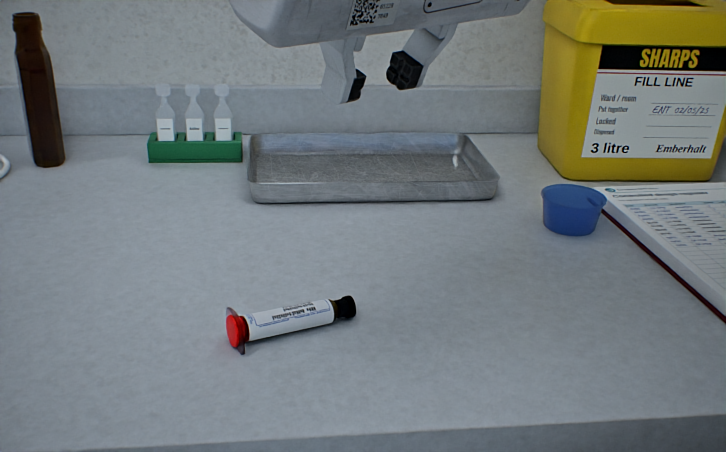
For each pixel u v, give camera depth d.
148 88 0.926
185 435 0.452
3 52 0.906
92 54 0.919
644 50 0.787
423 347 0.545
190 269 0.638
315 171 0.855
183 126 0.951
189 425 0.460
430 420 0.472
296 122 0.967
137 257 0.654
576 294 0.623
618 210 0.749
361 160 0.893
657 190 0.796
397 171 0.864
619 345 0.556
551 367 0.528
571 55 0.810
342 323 0.570
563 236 0.723
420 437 0.466
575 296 0.620
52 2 0.889
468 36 0.967
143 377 0.501
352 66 0.400
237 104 0.948
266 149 0.898
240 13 0.344
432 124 0.991
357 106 0.968
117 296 0.594
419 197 0.783
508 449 0.479
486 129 1.003
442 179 0.846
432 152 0.923
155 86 0.931
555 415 0.481
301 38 0.349
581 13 0.781
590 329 0.575
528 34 0.975
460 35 0.965
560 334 0.567
